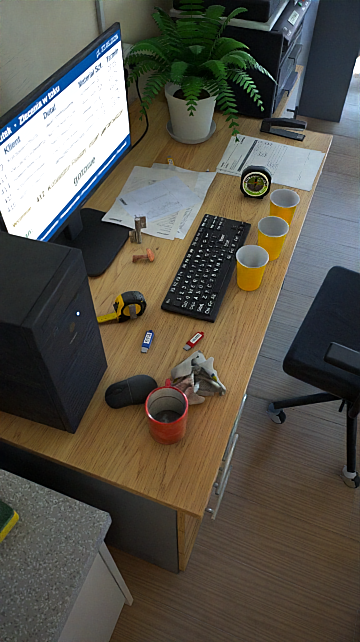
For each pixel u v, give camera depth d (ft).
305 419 5.957
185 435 3.202
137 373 3.496
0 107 3.716
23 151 3.080
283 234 3.936
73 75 3.319
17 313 2.324
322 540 5.108
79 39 4.436
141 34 5.545
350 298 5.096
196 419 3.272
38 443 3.174
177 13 5.319
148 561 4.961
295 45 5.880
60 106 3.292
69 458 3.111
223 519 5.243
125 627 4.642
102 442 3.176
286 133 5.348
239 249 3.834
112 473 3.049
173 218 4.515
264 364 6.445
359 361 3.878
